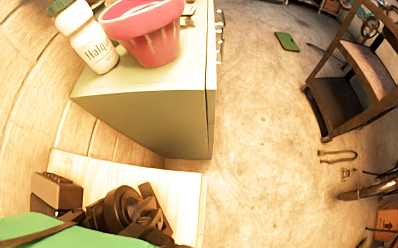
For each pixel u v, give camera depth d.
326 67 1.251
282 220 0.788
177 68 0.256
